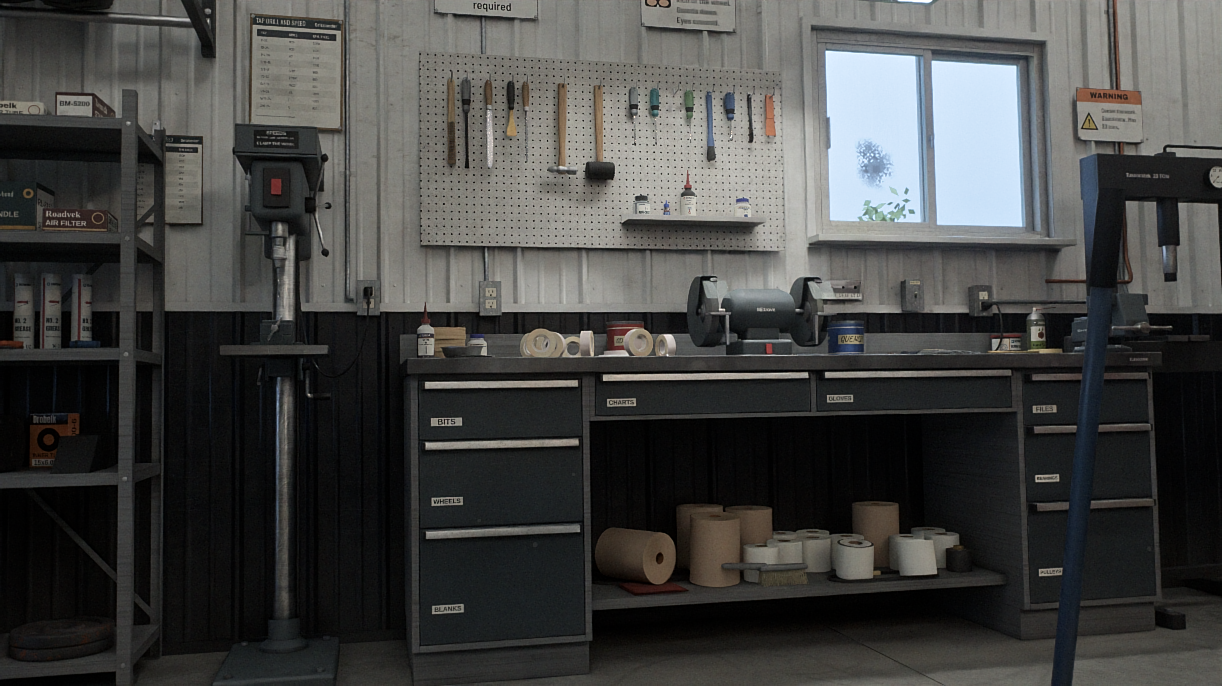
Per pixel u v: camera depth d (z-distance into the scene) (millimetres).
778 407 3098
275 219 2941
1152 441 3381
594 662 3084
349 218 3459
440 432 2872
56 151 3246
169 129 3354
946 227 4027
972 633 3373
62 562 3217
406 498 3205
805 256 3827
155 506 3263
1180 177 3775
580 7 3671
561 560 2927
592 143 3632
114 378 3279
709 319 3425
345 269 3445
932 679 2854
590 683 2862
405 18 3547
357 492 3424
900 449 3871
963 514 3575
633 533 3257
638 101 3649
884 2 3577
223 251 3375
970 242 3863
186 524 3300
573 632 2923
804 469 3781
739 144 3755
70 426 3104
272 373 3016
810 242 3795
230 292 3372
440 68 3528
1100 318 1379
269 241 3266
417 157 3532
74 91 3301
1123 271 4113
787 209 3821
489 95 3529
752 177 3759
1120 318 3277
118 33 3340
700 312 3488
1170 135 4214
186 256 3347
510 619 2886
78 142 3143
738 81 3768
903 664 3009
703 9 3772
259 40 3414
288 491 3119
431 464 2861
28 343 3067
